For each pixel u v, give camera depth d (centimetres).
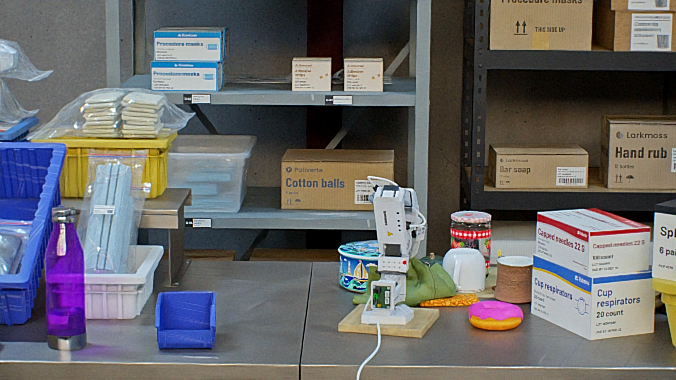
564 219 281.5
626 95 503.3
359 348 266.3
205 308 275.3
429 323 279.4
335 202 439.8
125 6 499.9
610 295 272.8
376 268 303.3
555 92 503.4
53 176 294.6
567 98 503.7
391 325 276.0
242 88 434.4
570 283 277.6
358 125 506.1
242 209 440.1
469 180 464.3
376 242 313.9
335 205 440.0
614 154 450.3
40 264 287.3
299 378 259.4
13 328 277.4
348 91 428.8
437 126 505.8
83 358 258.7
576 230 274.8
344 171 438.1
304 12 499.7
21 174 305.5
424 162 424.0
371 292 276.2
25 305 277.0
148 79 457.7
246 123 506.3
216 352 263.1
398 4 498.9
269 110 505.5
